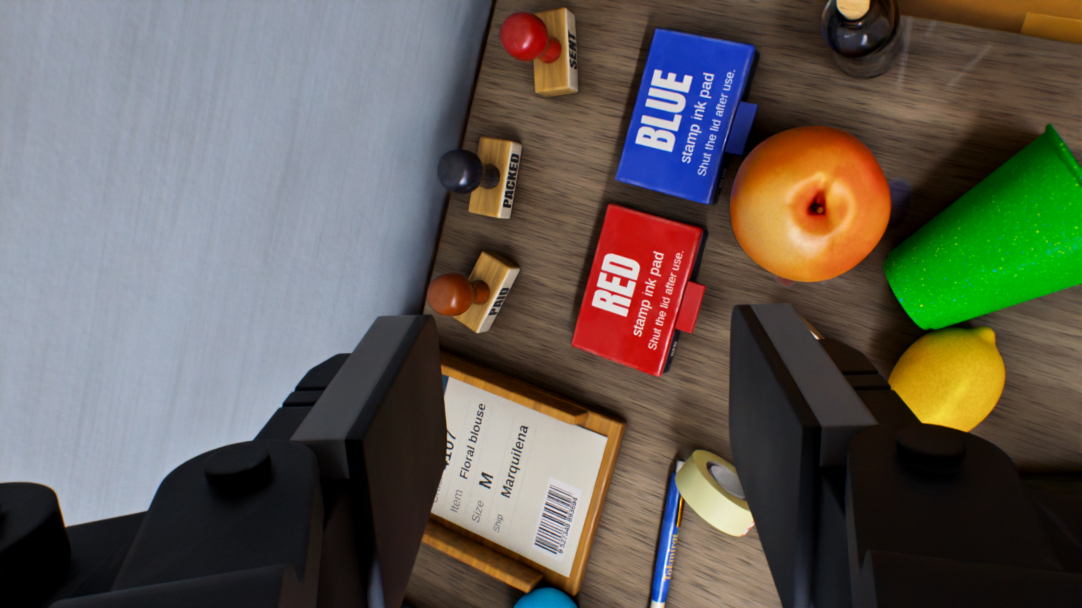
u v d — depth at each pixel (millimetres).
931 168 484
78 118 367
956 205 438
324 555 68
